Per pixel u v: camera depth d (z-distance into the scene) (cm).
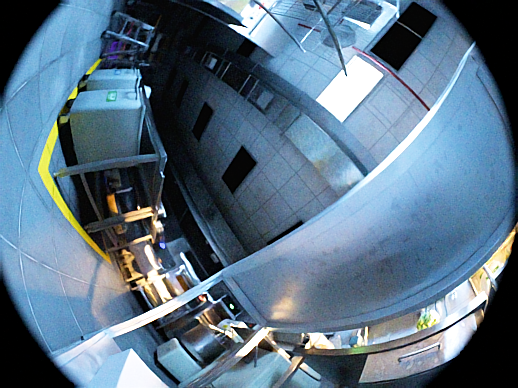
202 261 351.2
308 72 221.5
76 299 22.1
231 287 62.7
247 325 122.1
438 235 14.7
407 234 20.7
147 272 204.4
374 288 26.0
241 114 343.7
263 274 51.8
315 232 32.4
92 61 64.9
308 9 37.9
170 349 65.5
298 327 41.6
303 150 234.9
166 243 336.0
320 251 36.0
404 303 17.9
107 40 86.4
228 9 89.4
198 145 484.3
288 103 231.9
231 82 300.6
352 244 30.1
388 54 112.6
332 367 30.0
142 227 249.0
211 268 345.6
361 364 20.6
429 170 16.1
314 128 214.9
